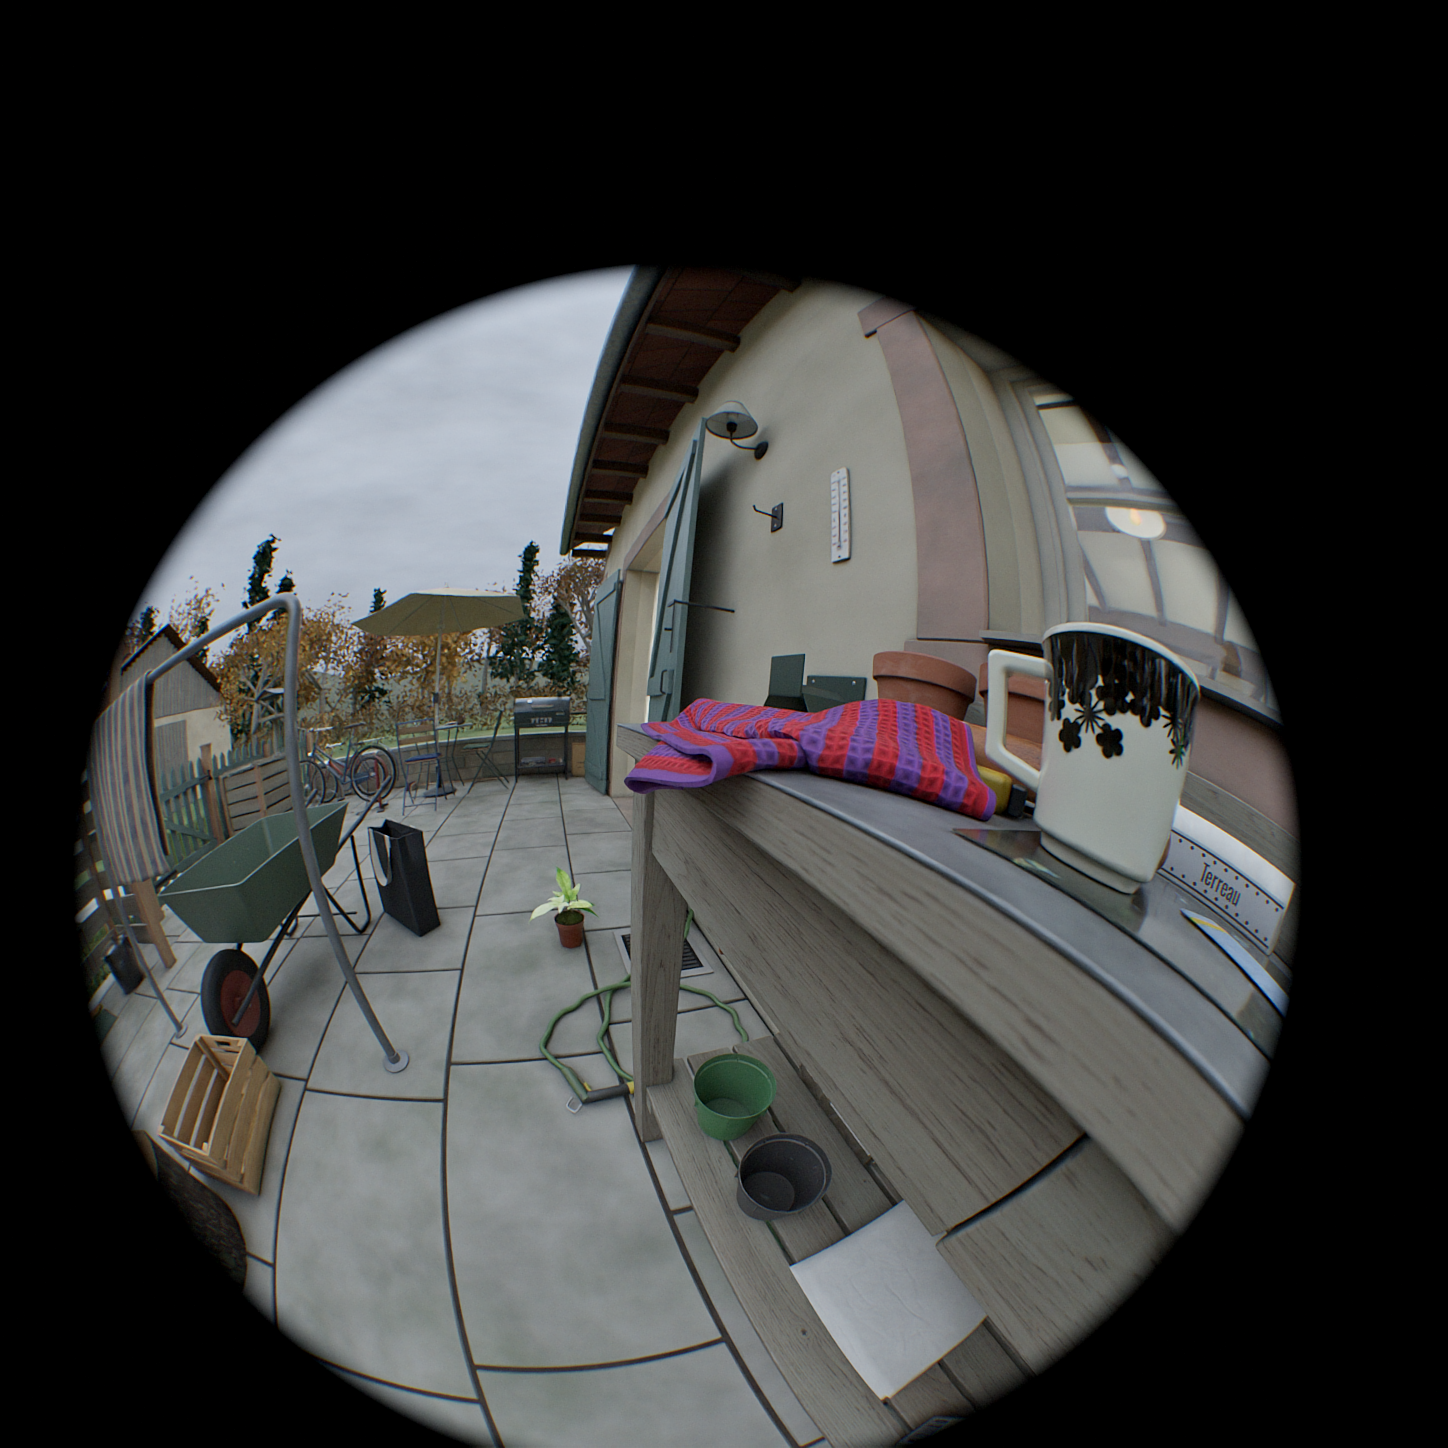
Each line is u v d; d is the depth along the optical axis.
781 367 0.371
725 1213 0.409
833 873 0.117
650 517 1.907
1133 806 0.058
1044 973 0.051
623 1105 0.837
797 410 0.463
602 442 1.507
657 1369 0.221
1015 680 0.234
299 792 0.457
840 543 0.579
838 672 0.719
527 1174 0.609
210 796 1.267
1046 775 0.096
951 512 0.309
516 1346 0.213
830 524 0.590
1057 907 0.060
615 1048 1.014
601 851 2.324
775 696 0.776
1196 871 0.092
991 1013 0.063
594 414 1.061
